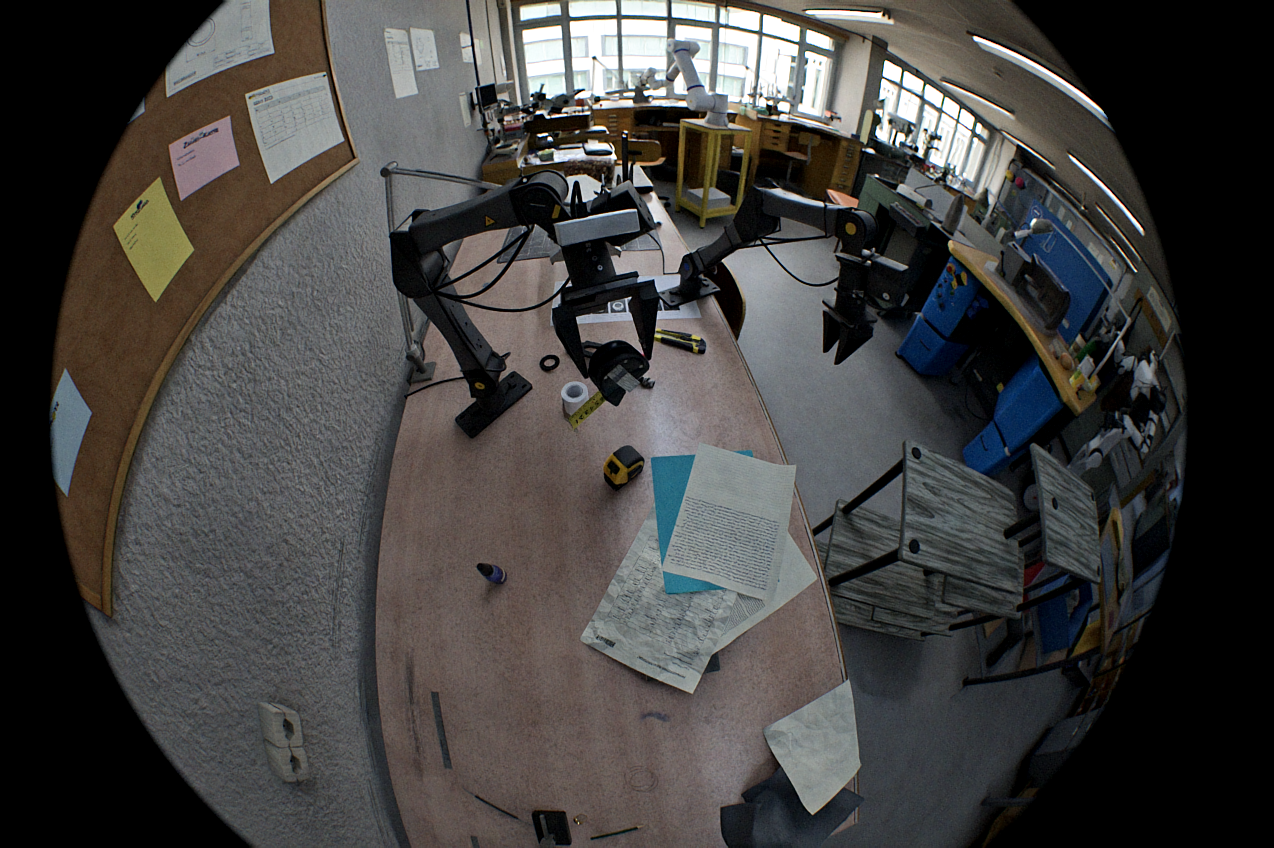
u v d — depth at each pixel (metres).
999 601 0.498
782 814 0.264
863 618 0.992
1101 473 0.798
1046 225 0.668
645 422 0.764
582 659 0.497
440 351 0.914
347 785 0.230
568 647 0.509
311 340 0.516
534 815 0.299
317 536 0.472
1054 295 0.756
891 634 0.929
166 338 0.163
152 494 0.132
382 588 0.549
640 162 2.568
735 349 0.885
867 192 1.859
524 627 0.528
